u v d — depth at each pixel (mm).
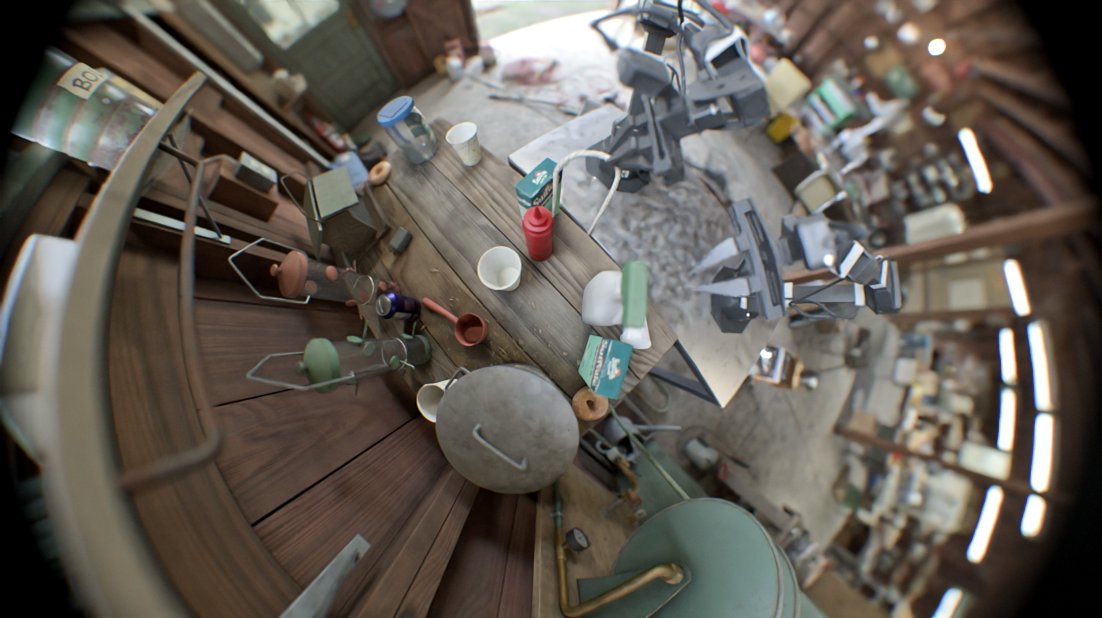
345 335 496
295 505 126
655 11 77
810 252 105
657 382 1294
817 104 1303
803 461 1222
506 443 303
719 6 992
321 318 436
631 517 700
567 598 204
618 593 172
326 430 265
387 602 89
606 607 184
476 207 539
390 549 176
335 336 454
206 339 117
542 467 307
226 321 164
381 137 1449
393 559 145
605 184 562
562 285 516
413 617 89
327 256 491
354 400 382
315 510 146
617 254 555
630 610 159
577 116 1385
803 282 1102
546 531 381
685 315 545
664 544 260
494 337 506
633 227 562
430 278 516
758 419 1276
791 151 1331
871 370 1298
